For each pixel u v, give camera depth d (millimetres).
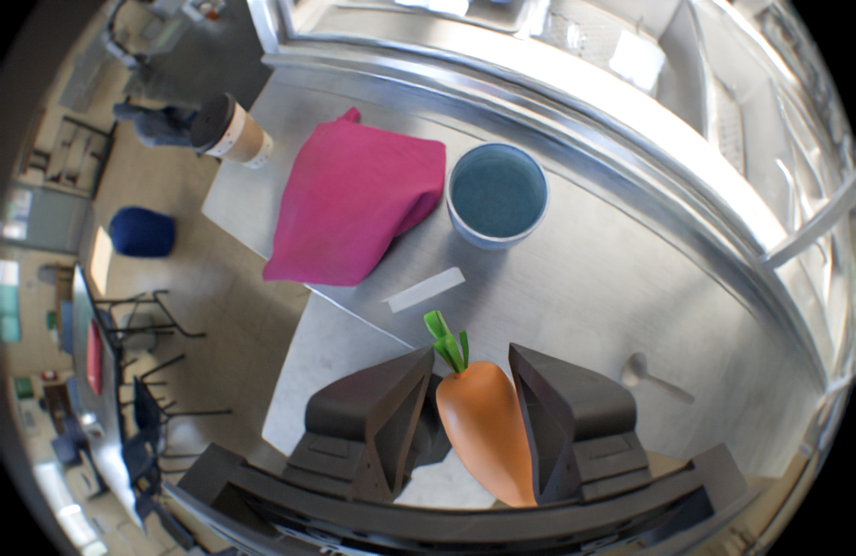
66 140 1408
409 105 330
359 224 299
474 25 300
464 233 236
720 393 211
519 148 213
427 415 379
